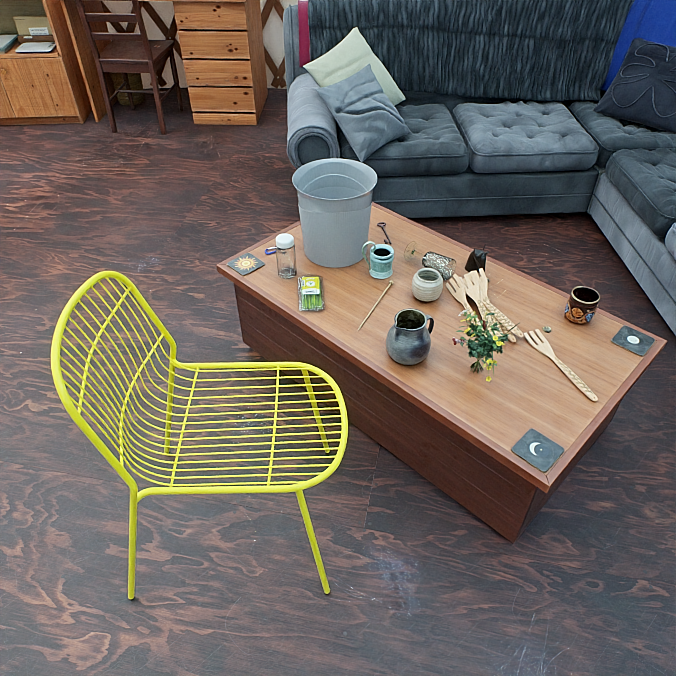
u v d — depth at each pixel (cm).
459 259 209.4
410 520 179.4
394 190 284.5
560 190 290.0
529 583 165.0
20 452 198.3
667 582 165.1
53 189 329.9
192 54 363.5
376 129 262.4
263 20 407.6
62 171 345.6
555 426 154.2
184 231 297.9
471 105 305.0
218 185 332.7
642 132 285.4
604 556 170.8
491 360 155.5
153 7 406.6
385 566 168.7
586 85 306.0
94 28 386.6
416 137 283.4
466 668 149.1
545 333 180.7
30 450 198.9
